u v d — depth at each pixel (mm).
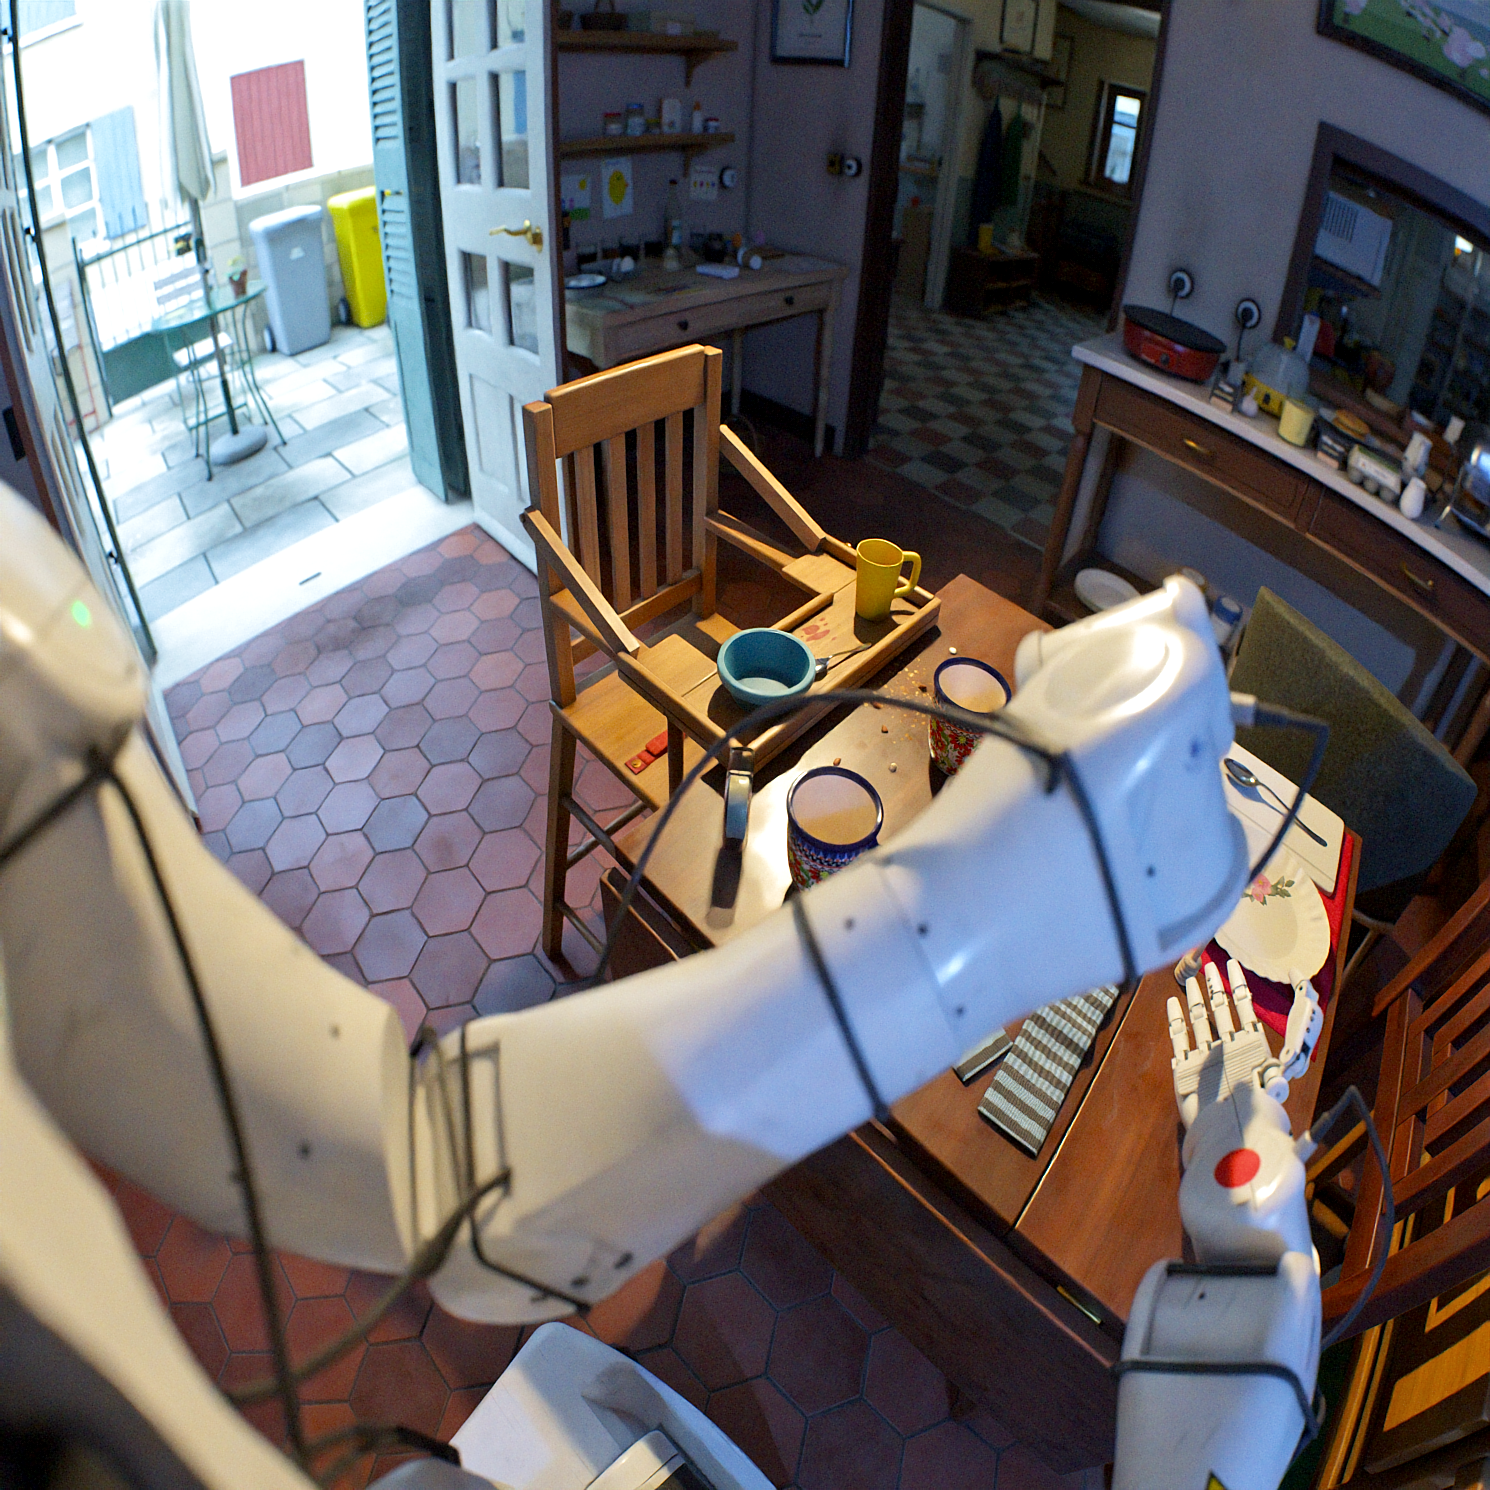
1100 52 5503
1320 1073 572
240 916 194
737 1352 1037
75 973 134
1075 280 6573
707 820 765
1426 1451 334
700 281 2416
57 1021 132
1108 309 6699
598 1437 661
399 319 2526
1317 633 925
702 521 1208
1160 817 244
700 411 1105
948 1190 797
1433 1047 537
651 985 284
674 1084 253
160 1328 81
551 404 890
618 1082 258
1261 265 1739
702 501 1188
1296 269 1654
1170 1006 560
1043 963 252
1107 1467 884
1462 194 1158
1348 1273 471
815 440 3227
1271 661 1020
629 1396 720
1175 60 1624
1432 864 861
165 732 1801
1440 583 1339
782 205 2912
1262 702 1060
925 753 849
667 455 1095
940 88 4782
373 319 4777
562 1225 240
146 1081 151
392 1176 219
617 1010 279
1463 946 578
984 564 2716
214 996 172
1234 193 1700
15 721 115
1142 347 1741
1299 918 687
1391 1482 364
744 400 3552
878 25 2231
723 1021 260
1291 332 1758
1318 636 919
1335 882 731
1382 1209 481
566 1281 260
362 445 3284
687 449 3255
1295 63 1366
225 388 3096
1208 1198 330
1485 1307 361
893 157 2541
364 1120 210
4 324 848
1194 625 284
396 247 2357
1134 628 274
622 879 739
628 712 1143
